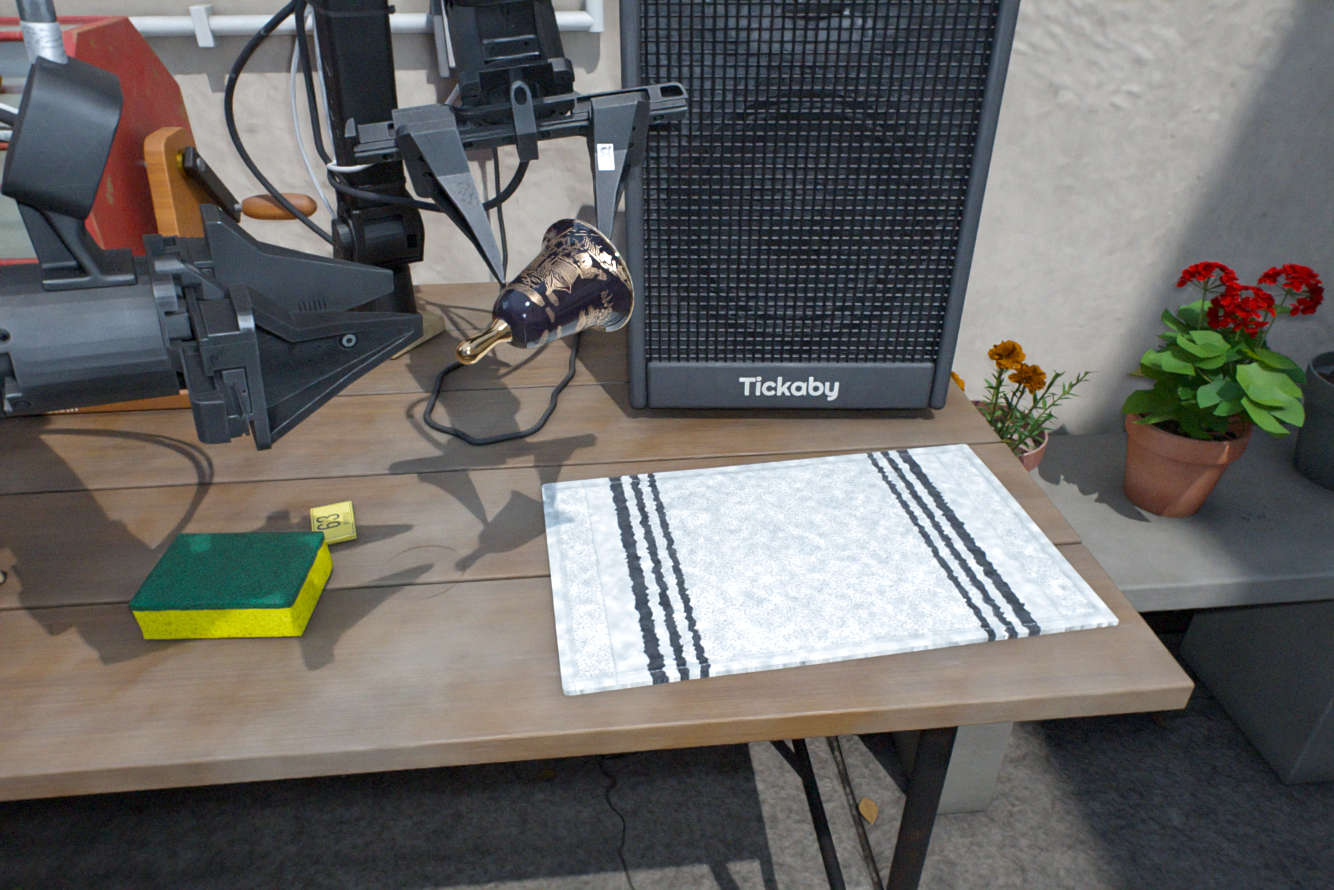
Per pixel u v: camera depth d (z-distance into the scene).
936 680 0.532
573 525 0.656
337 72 0.732
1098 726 1.433
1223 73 1.102
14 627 0.572
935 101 0.649
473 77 0.427
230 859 1.238
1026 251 1.203
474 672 0.538
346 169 0.782
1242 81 1.109
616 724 0.504
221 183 0.861
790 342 0.761
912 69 0.652
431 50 1.005
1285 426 1.351
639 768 1.364
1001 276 1.220
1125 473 1.194
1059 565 0.616
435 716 0.509
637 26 0.621
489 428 0.783
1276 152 1.163
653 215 0.712
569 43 1.015
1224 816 1.292
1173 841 1.258
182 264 0.351
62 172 0.299
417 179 0.456
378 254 0.849
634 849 1.249
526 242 1.132
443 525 0.663
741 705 0.516
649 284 0.723
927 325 0.740
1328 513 1.162
